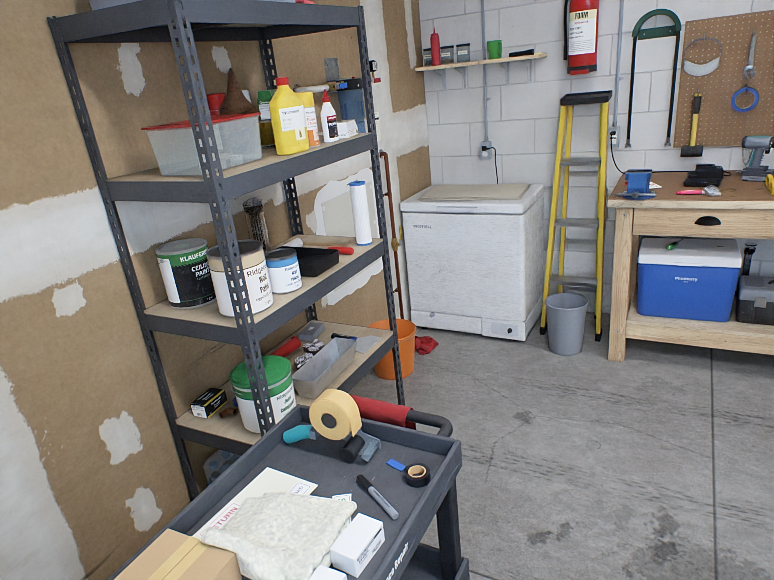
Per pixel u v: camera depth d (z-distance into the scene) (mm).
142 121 1775
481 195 3174
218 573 917
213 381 2150
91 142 1593
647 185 2608
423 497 1046
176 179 1530
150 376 1889
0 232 1441
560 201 3445
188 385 2041
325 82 2618
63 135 1560
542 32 3140
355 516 1081
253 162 1694
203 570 925
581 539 1969
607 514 2061
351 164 2881
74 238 1613
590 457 2351
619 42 2972
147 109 1787
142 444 1887
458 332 3543
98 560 1782
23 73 1457
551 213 3233
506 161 3504
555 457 2372
